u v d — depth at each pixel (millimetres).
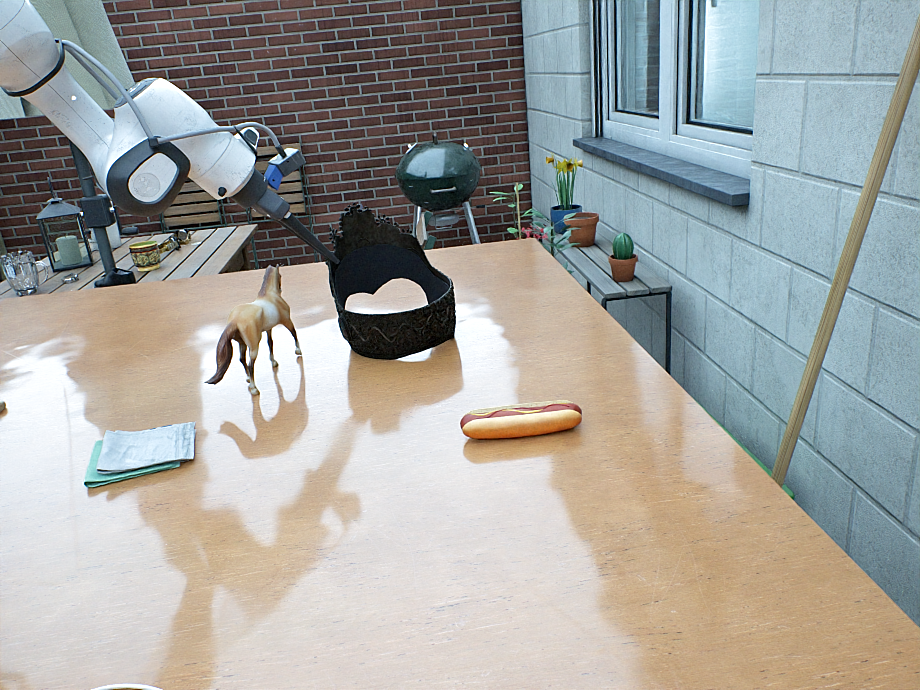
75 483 878
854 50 1349
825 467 1618
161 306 1569
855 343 1453
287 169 1099
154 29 4130
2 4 832
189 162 998
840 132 1420
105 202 2338
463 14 4265
